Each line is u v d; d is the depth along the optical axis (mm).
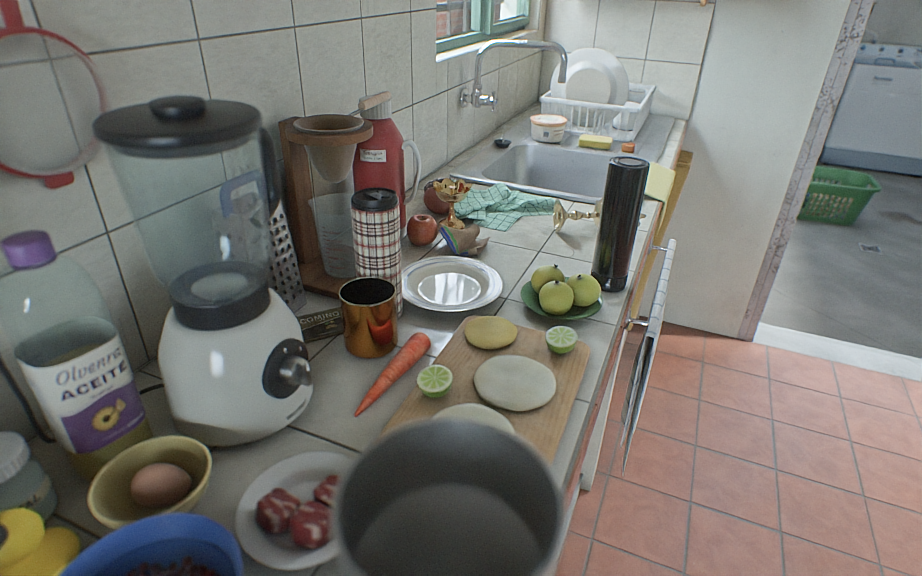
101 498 546
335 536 248
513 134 1849
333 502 263
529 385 725
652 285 2488
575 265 1072
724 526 1619
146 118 510
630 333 2451
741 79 1990
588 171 1727
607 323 905
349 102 1086
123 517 551
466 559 333
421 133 1397
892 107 4300
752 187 2140
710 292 2398
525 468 303
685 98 2081
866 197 3429
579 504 1670
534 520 303
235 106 564
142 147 474
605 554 1531
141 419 616
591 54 1740
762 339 2443
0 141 524
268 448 654
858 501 1710
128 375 589
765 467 1817
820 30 1837
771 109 1996
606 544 1559
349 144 839
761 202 2152
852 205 3478
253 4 813
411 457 317
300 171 941
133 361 759
